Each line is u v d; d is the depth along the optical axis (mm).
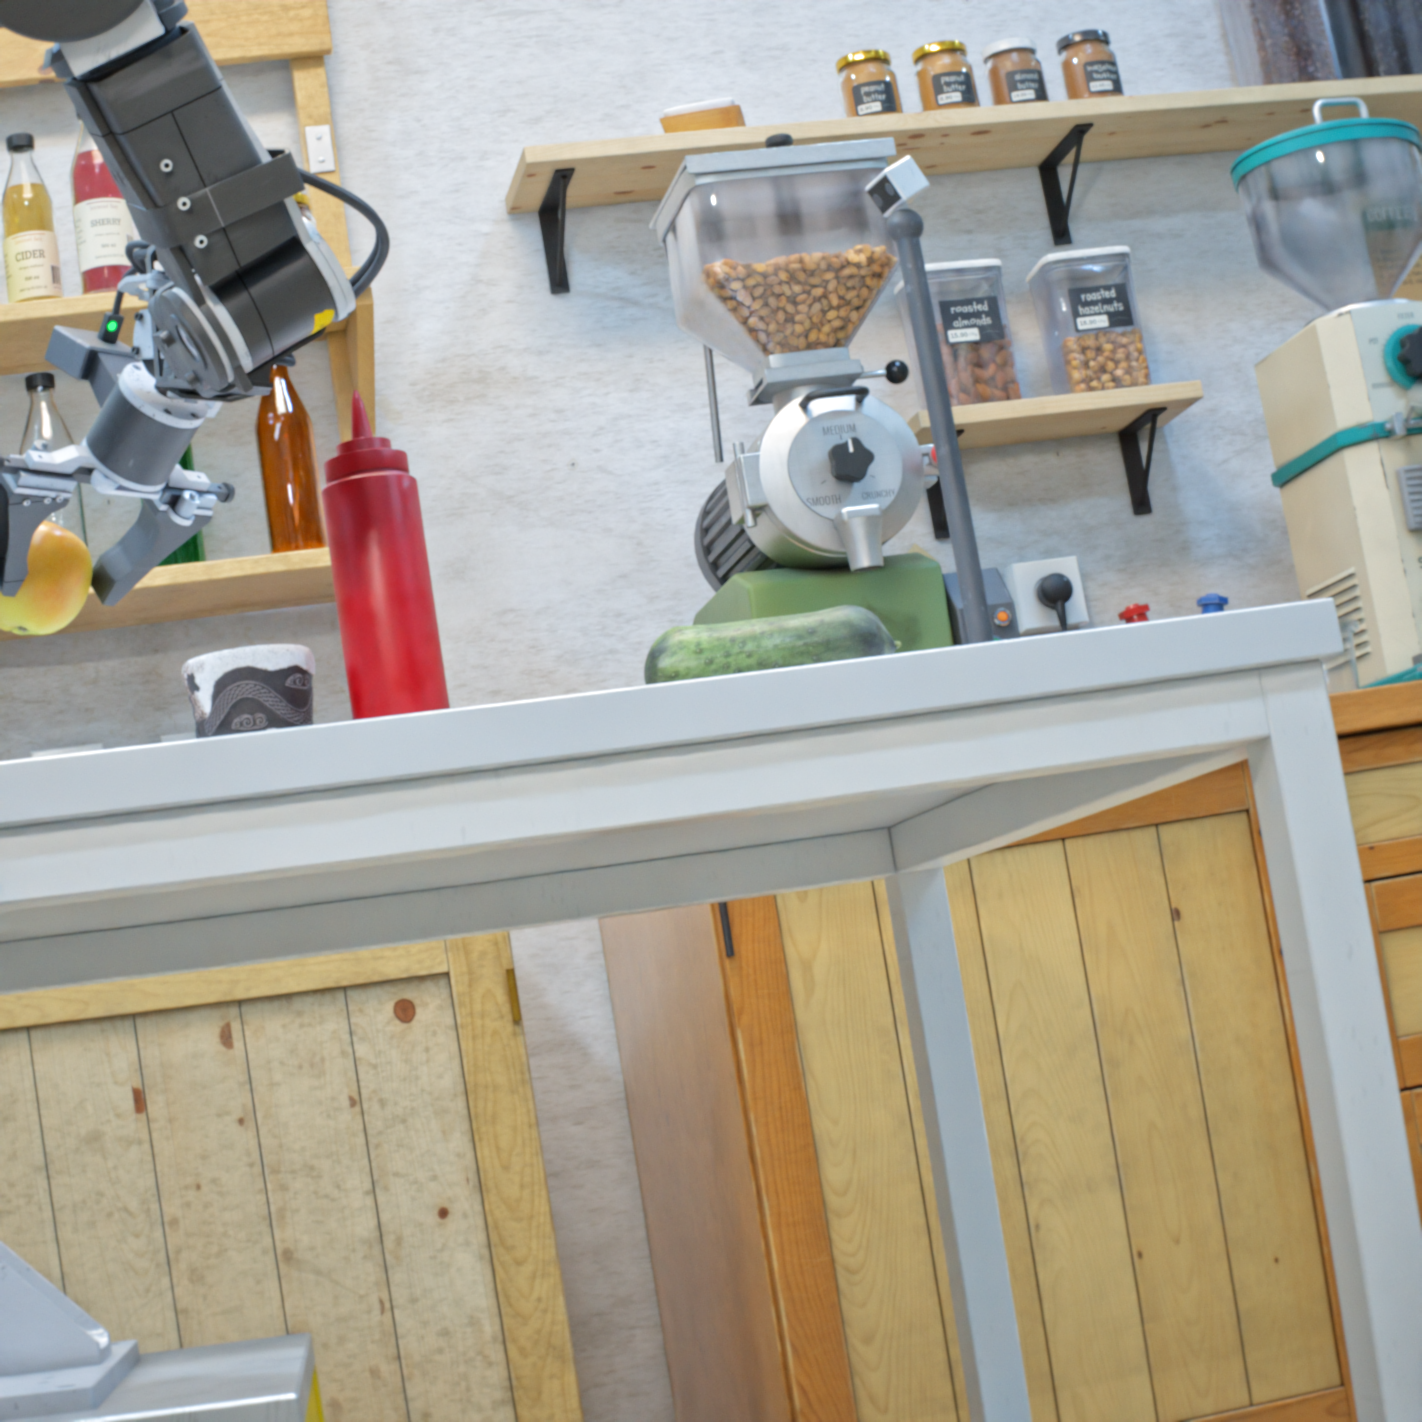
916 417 3319
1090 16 3628
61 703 3242
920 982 2257
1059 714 1527
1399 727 2776
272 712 1564
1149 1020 2656
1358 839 2726
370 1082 2604
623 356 3432
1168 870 2691
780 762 1494
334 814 1449
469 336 3410
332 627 3308
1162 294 3553
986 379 3358
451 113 3471
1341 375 3082
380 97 3463
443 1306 2567
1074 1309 2583
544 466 3387
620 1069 3240
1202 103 3412
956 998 2258
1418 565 3026
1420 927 2715
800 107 3539
